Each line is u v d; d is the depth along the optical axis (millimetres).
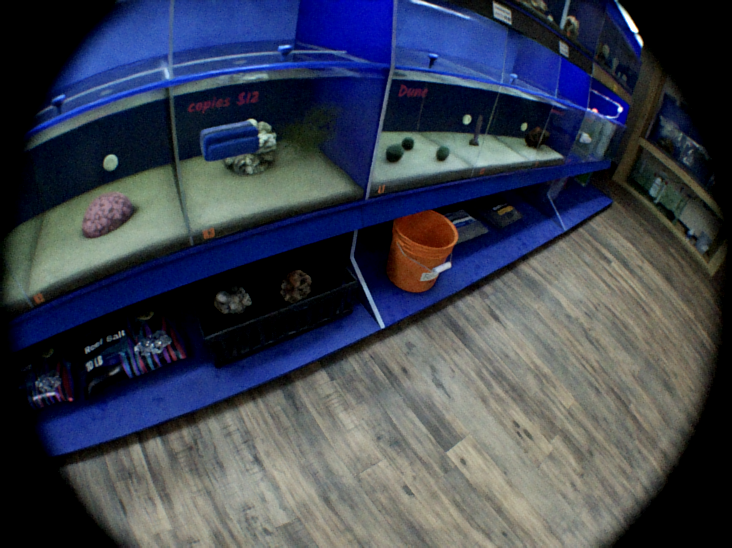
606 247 1592
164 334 705
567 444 739
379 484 641
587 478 653
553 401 845
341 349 848
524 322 1064
